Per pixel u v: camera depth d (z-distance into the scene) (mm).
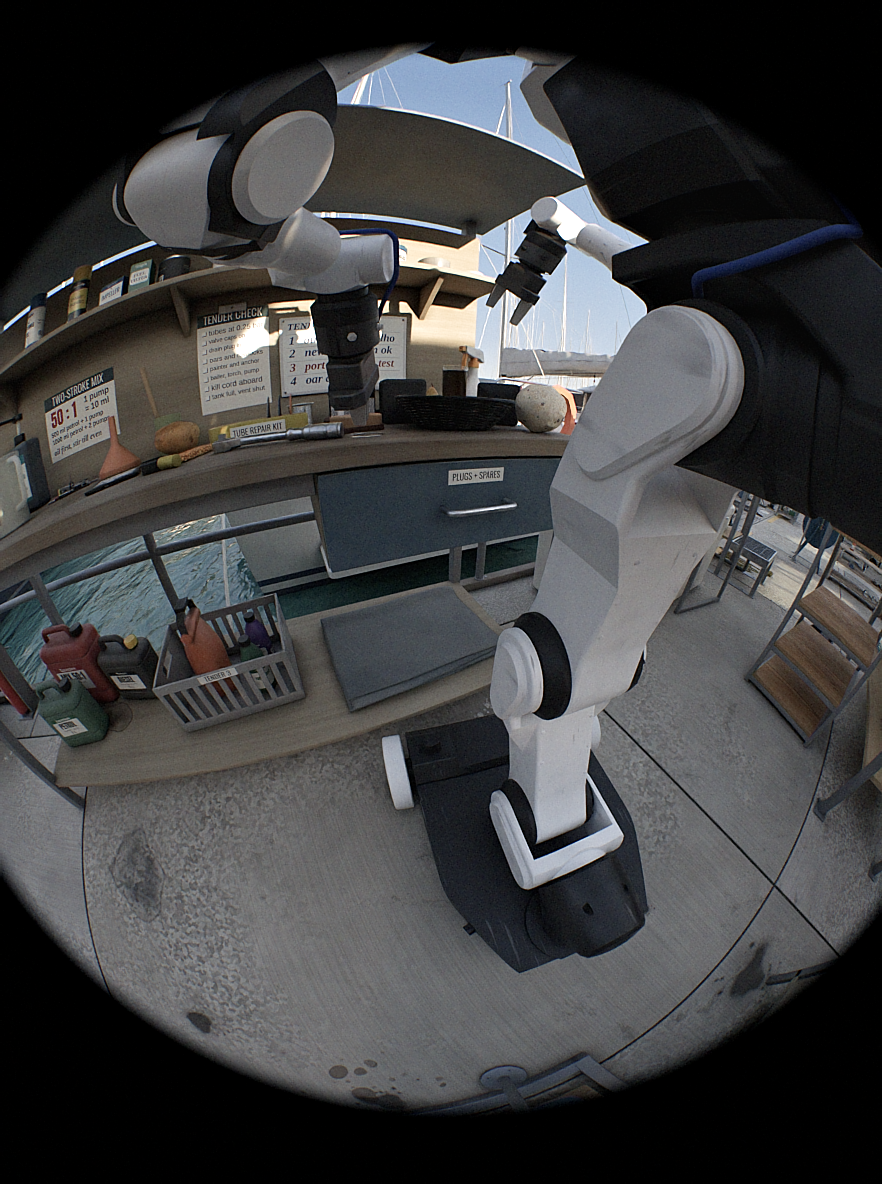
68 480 459
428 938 415
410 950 384
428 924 448
